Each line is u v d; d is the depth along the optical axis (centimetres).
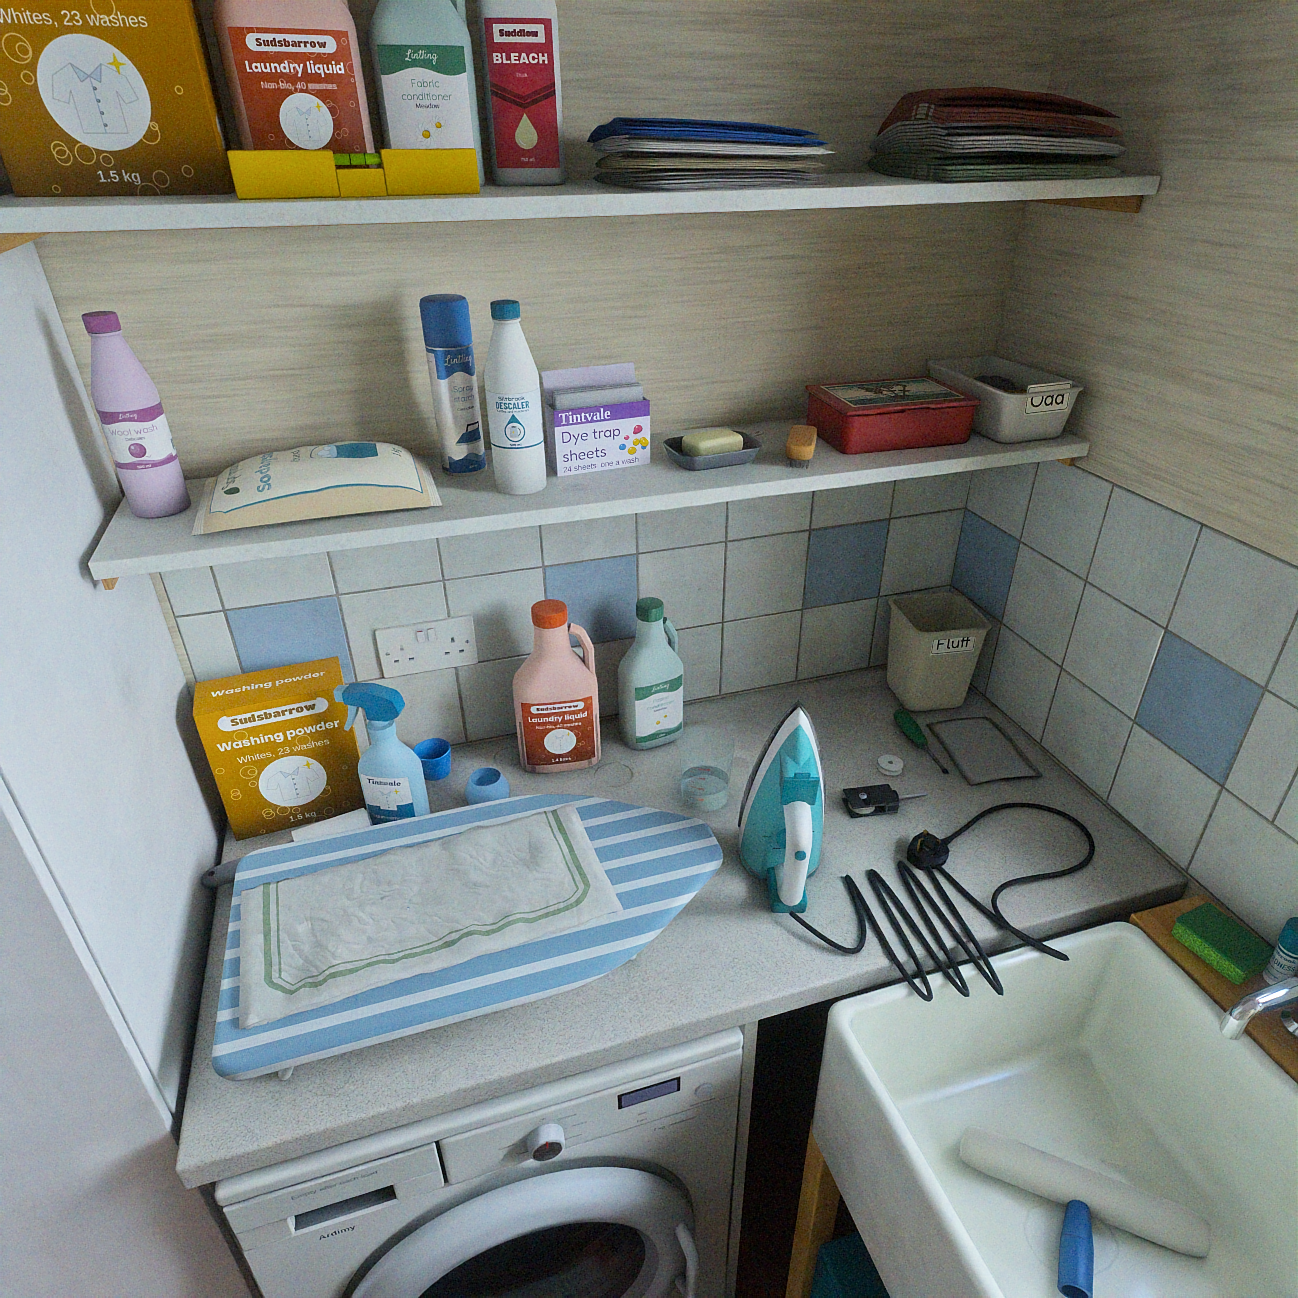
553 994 96.6
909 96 108.9
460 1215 103.4
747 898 118.2
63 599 87.5
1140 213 111.9
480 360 117.8
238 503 98.5
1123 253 115.3
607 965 98.5
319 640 130.5
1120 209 113.1
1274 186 95.6
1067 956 109.2
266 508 98.8
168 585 119.9
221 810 134.3
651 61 106.7
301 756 125.2
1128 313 116.0
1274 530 101.7
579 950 99.4
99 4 79.5
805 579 152.4
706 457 113.8
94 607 95.6
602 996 105.2
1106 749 132.3
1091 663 132.3
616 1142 110.1
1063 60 119.7
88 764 86.7
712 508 139.6
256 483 100.0
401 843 114.4
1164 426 113.5
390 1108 93.7
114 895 87.6
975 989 109.2
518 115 96.0
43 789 76.1
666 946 111.5
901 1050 110.8
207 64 87.3
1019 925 114.3
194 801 120.8
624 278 118.2
